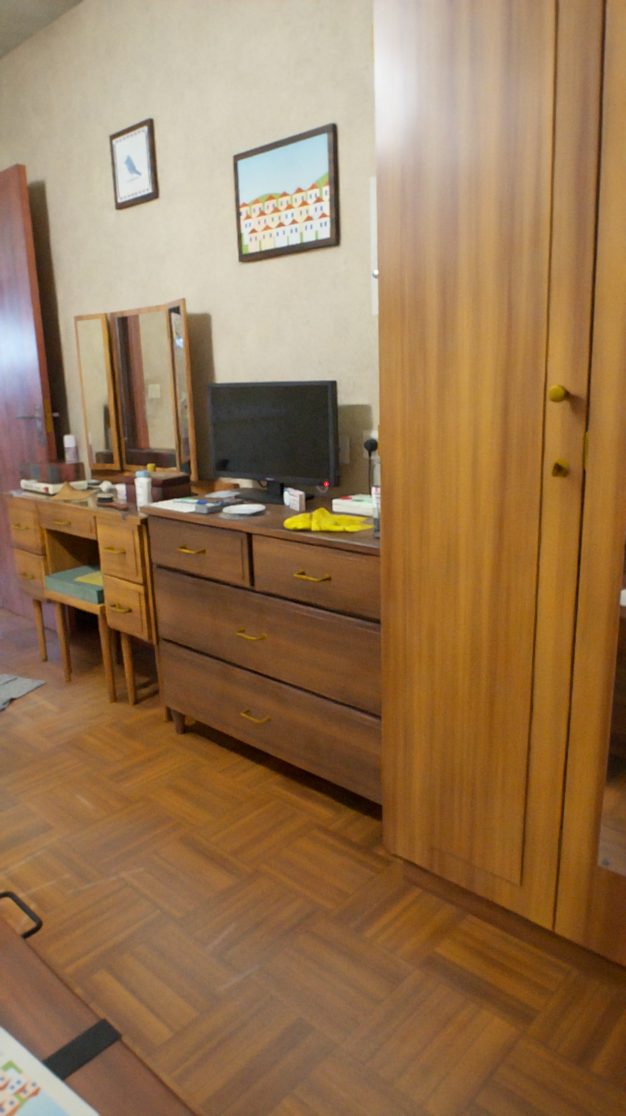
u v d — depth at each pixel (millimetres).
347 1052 1282
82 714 2641
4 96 3157
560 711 1296
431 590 1429
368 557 1695
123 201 2707
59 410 3367
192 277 2564
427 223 1269
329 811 2012
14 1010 814
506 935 1542
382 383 1411
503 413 1248
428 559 1418
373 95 1930
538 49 1080
